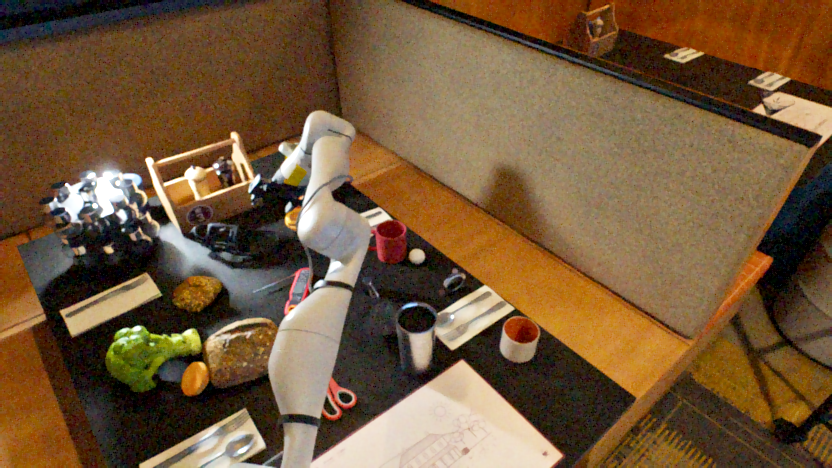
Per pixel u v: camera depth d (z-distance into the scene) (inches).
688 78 95.01
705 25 119.03
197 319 49.43
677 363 62.38
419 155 88.02
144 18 72.17
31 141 70.49
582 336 62.89
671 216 55.74
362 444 39.87
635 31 132.36
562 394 43.52
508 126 68.37
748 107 85.98
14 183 71.88
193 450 39.26
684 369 78.48
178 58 77.52
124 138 78.25
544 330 48.85
